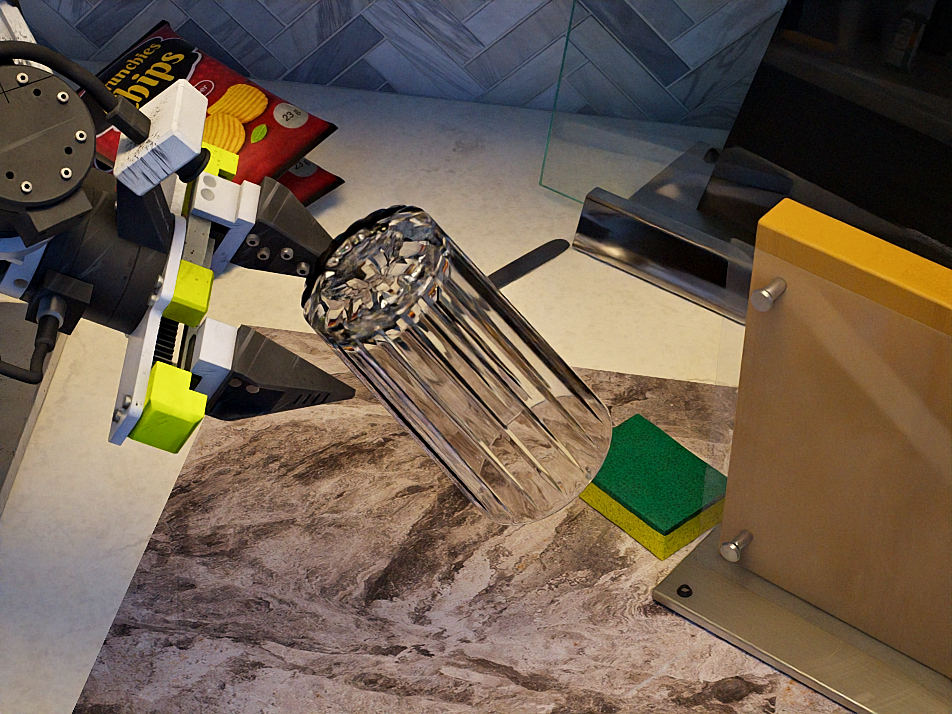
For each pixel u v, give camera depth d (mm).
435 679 1073
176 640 1094
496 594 1120
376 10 1462
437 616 1107
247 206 906
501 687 1069
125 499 1179
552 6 1432
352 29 1476
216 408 873
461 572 1132
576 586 1124
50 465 1201
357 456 1204
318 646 1091
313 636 1096
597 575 1131
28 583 1128
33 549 1148
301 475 1192
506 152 1448
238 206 906
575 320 1304
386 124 1475
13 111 782
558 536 1154
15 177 775
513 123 1476
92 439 1218
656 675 1075
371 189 1413
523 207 1397
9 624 1105
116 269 856
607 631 1099
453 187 1415
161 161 821
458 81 1486
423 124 1475
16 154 778
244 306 1315
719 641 1093
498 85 1482
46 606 1115
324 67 1501
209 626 1101
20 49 784
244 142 1319
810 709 1058
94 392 1251
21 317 1281
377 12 1463
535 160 1440
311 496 1178
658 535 1130
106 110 815
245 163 1315
